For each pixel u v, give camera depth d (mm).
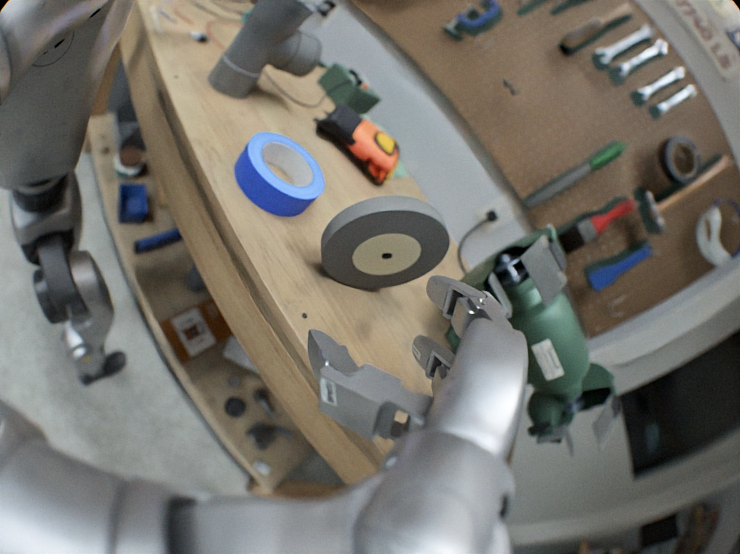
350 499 68
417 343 245
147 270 763
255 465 737
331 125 492
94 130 714
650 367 672
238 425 775
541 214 652
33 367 470
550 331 378
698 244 431
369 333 368
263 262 297
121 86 883
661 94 368
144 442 678
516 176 653
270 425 851
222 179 300
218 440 875
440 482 68
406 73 705
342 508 65
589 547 868
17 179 129
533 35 486
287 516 56
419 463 76
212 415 732
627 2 295
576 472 912
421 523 55
